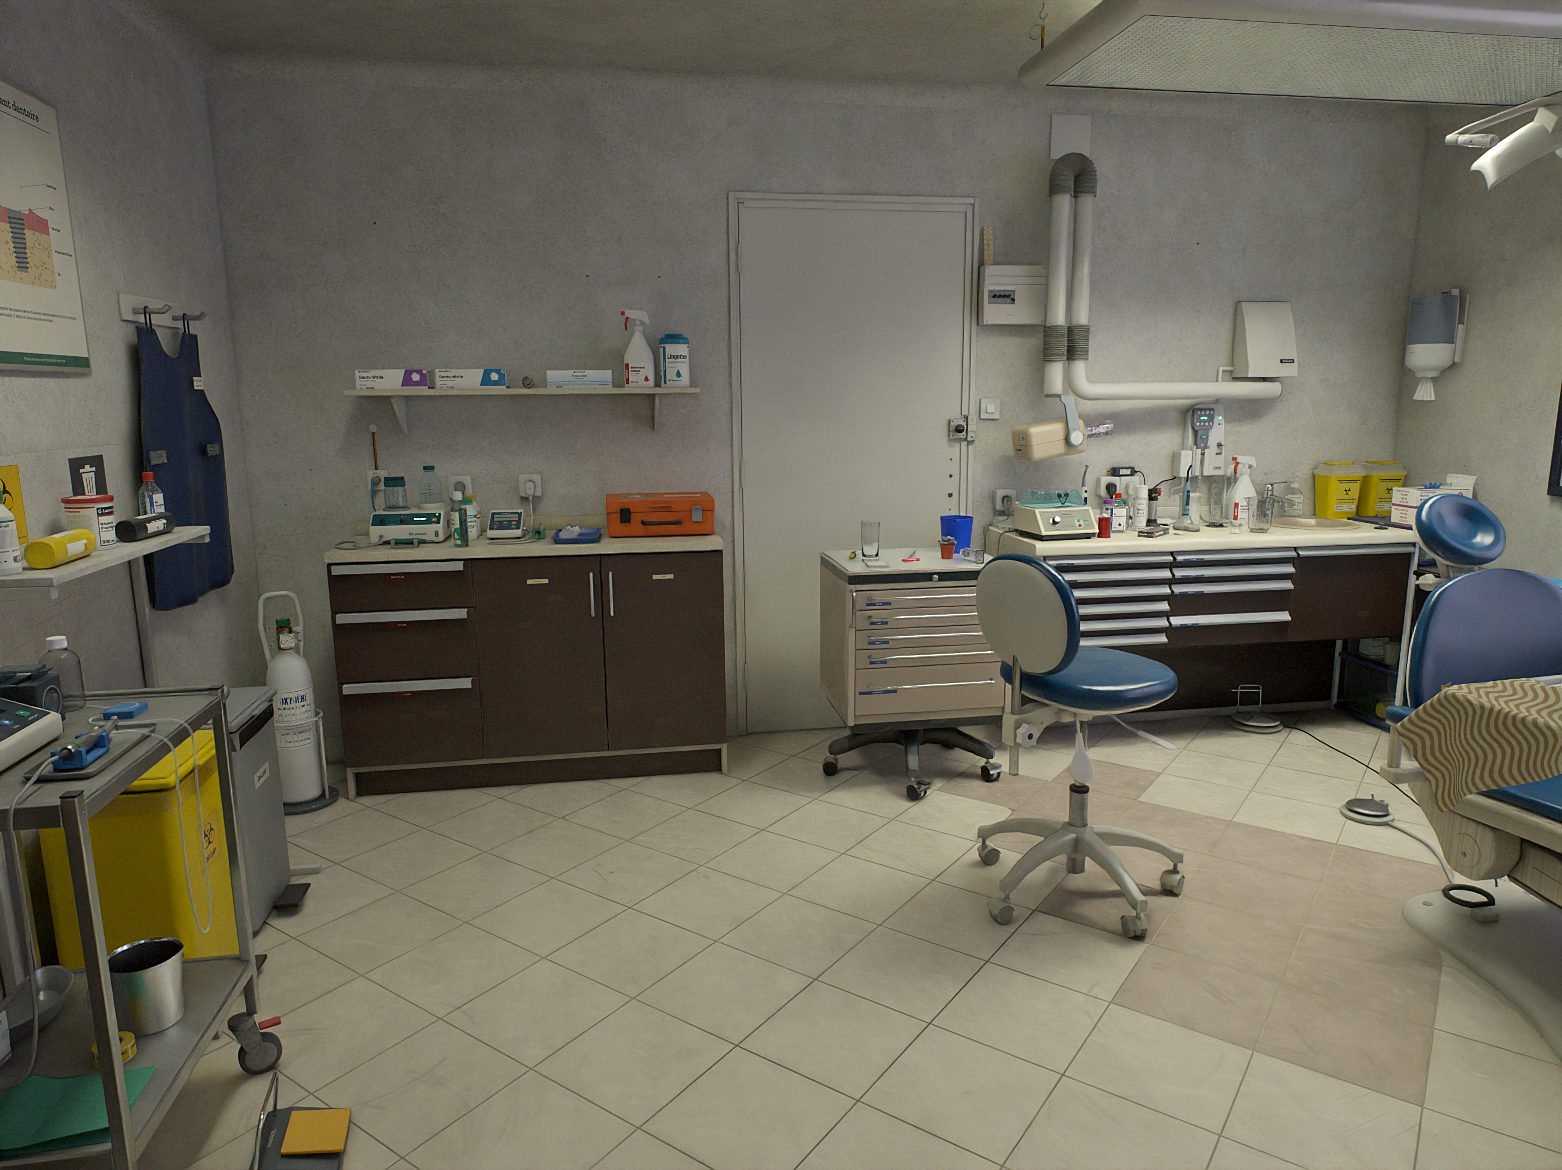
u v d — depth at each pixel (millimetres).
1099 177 3938
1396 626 3944
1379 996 2306
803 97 3700
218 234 3436
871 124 3759
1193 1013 2249
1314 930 2590
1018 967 2434
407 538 3392
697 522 3605
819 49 3352
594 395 3768
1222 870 2917
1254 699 4323
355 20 3059
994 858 2954
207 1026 1823
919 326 3926
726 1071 2070
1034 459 3846
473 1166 1820
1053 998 2309
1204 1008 2267
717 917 2679
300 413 3609
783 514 3971
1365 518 4170
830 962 2463
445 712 3456
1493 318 3855
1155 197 3990
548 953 2513
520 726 3509
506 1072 2072
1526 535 3752
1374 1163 1809
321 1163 1801
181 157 3157
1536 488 3704
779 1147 1860
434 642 3407
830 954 2498
